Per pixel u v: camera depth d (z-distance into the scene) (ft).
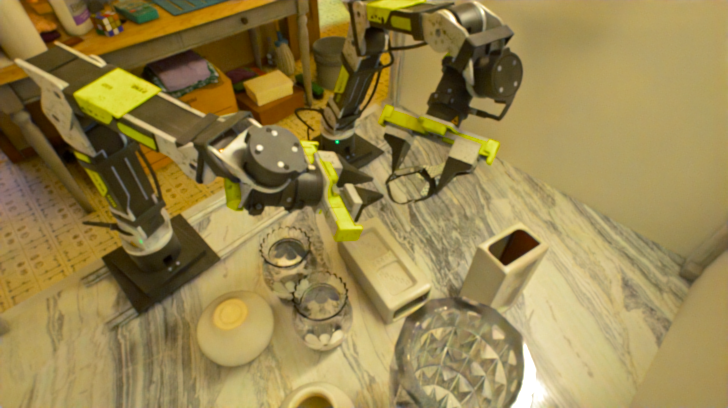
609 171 3.060
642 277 2.871
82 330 2.574
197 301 2.718
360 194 1.753
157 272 2.716
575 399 2.306
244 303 2.259
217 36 6.399
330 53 9.309
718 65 2.290
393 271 2.670
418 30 1.943
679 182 2.749
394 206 3.329
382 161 3.719
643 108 2.673
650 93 2.600
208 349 2.172
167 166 7.311
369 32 2.458
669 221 2.931
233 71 8.885
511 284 2.367
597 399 2.307
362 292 2.771
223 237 3.095
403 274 2.653
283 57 9.169
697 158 2.599
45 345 2.506
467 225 3.192
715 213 2.689
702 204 2.717
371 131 4.033
